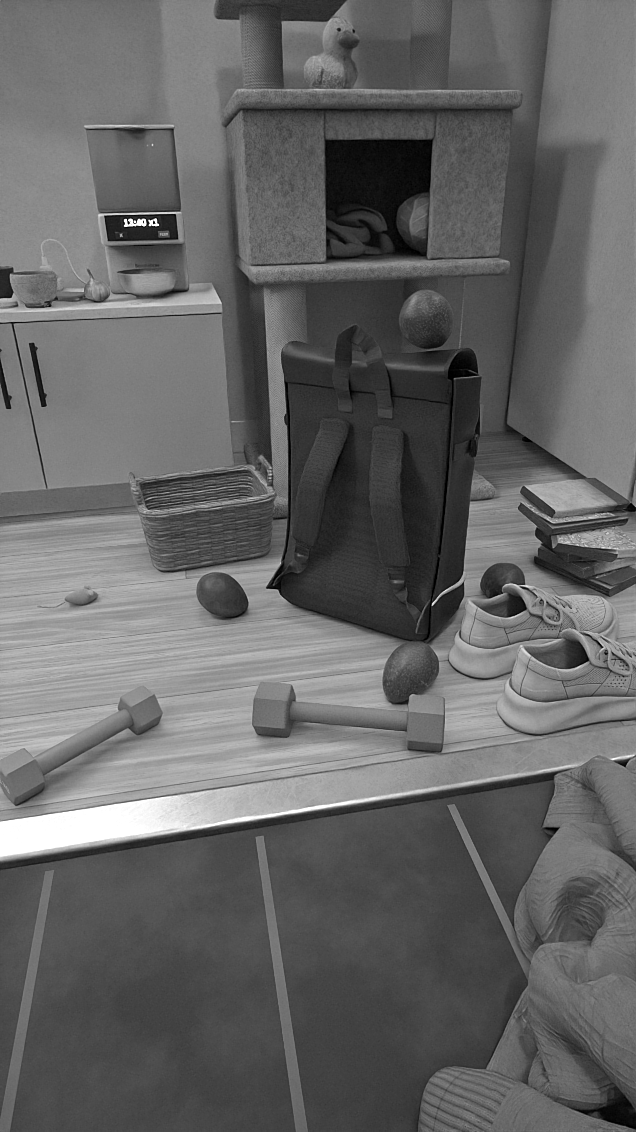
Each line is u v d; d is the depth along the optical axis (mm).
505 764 775
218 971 581
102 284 1496
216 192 1743
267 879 658
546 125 1731
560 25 1628
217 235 1787
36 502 1654
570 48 1599
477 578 1354
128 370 1499
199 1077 511
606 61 1476
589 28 1522
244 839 700
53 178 1666
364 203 1759
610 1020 430
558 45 1645
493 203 1467
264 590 1326
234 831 714
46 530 1583
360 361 1022
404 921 618
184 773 909
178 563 1388
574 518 1300
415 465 1050
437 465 1032
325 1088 504
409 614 1119
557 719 954
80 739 914
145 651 1155
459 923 616
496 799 741
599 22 1486
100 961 590
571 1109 419
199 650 1155
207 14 1582
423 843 692
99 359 1478
